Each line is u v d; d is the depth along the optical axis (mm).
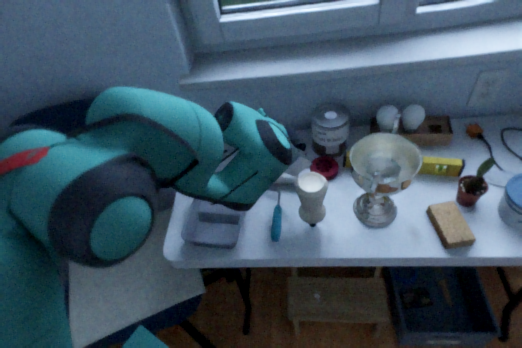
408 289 1561
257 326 1572
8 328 362
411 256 865
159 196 1537
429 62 949
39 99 1163
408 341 1404
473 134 1041
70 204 331
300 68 1000
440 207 900
